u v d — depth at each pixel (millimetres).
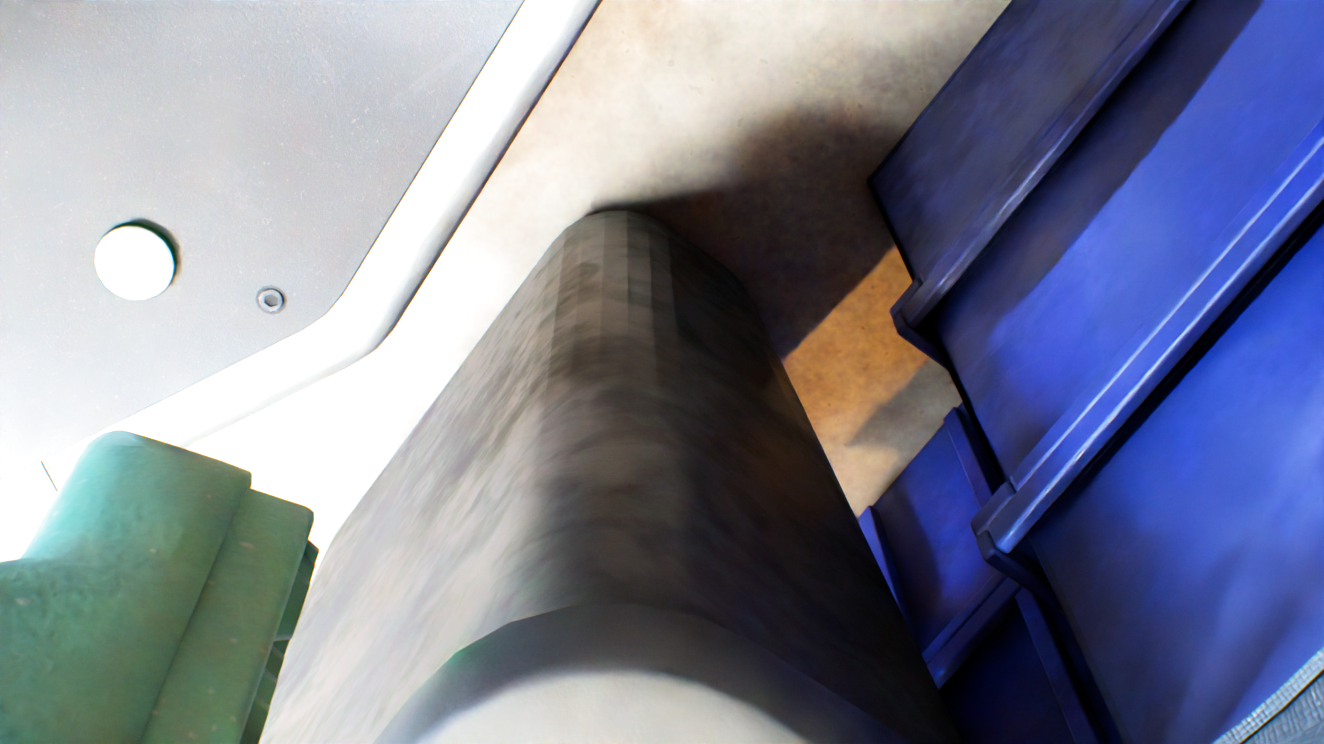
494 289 778
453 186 487
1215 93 529
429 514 607
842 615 475
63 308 496
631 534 437
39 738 60
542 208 764
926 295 609
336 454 806
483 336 773
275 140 480
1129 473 453
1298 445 399
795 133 755
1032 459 480
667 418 525
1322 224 441
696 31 737
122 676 65
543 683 340
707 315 667
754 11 734
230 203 486
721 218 769
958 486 762
